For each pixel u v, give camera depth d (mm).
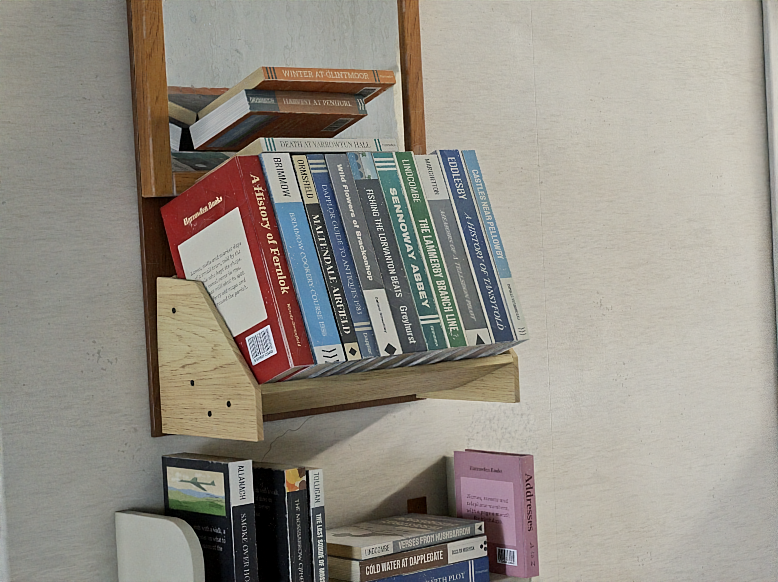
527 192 2528
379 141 2142
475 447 2461
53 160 2038
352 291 2037
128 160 2102
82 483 2060
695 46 2765
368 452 2337
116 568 2089
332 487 2298
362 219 2080
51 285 2035
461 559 2235
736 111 2829
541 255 2545
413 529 2236
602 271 2627
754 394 2855
